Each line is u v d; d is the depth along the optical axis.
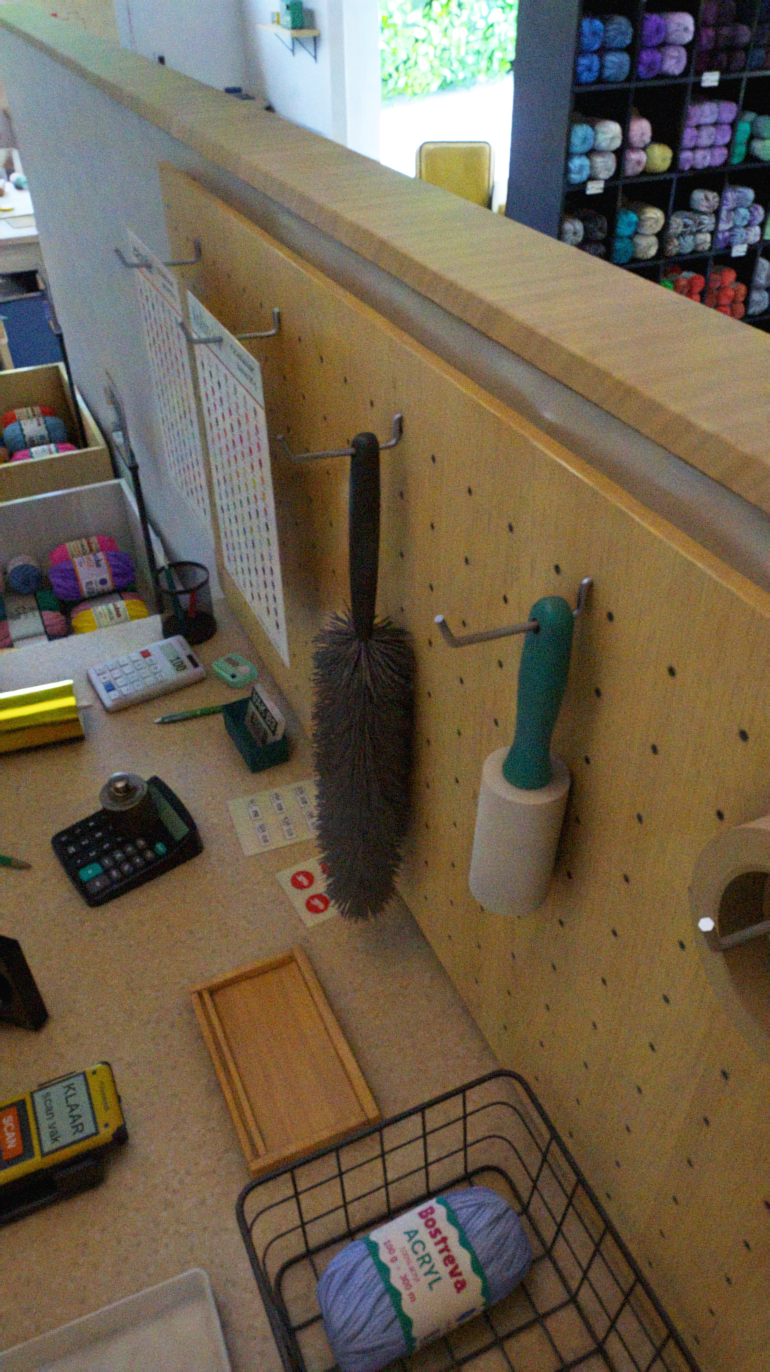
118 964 0.998
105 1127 0.811
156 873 1.083
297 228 0.829
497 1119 0.866
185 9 6.082
